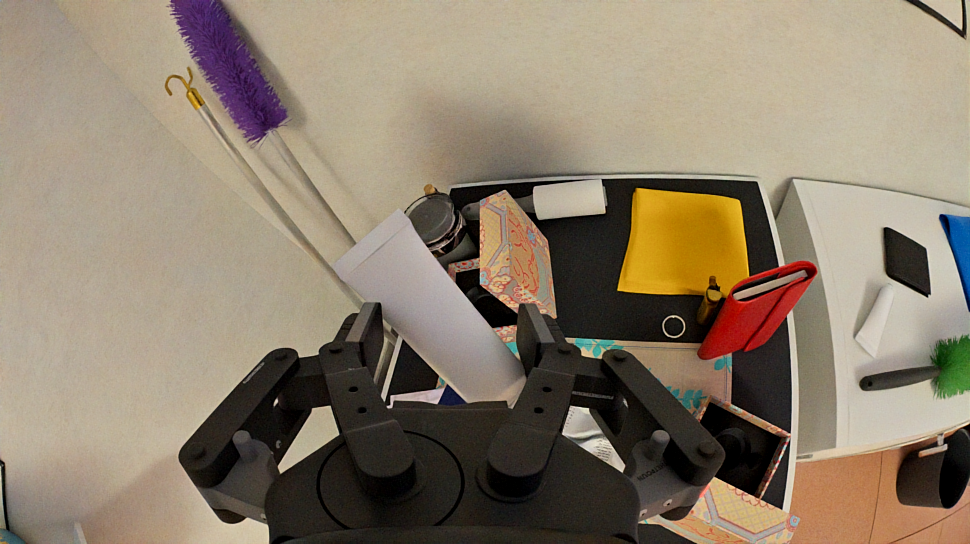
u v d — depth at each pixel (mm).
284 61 466
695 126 434
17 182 272
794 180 418
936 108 152
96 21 297
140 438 574
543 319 144
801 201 399
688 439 77
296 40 427
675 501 71
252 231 944
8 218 262
